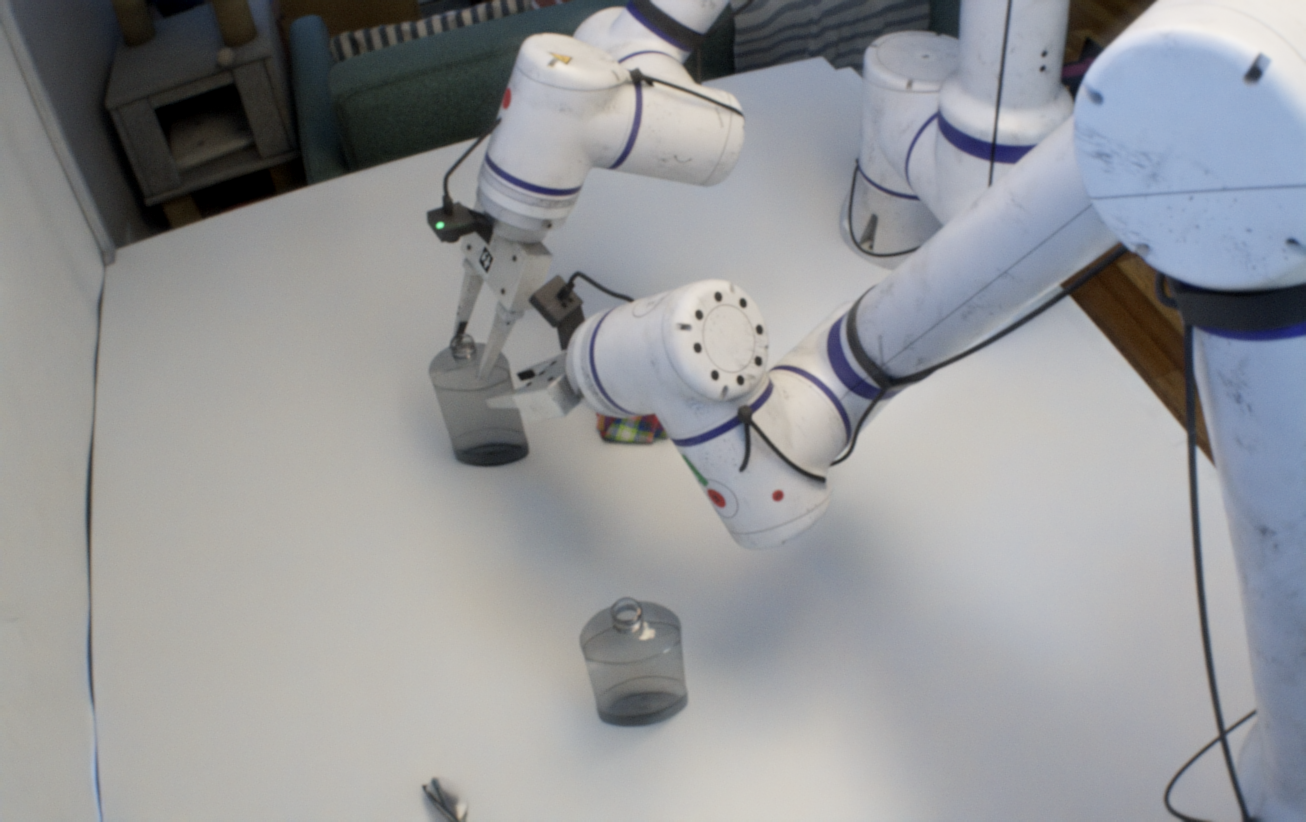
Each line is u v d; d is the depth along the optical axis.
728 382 0.843
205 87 2.125
